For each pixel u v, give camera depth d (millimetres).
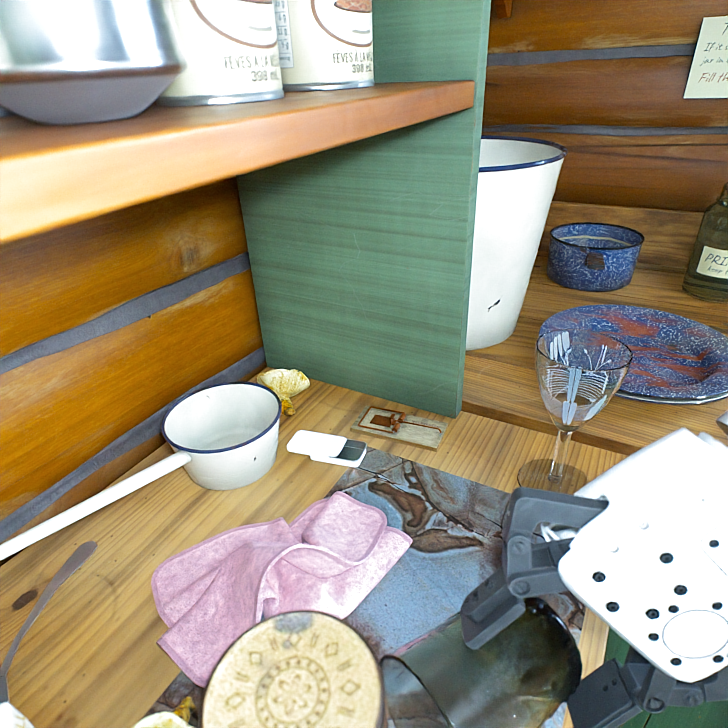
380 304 558
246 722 201
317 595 369
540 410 590
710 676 277
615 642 693
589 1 845
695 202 907
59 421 459
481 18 385
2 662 363
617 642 692
